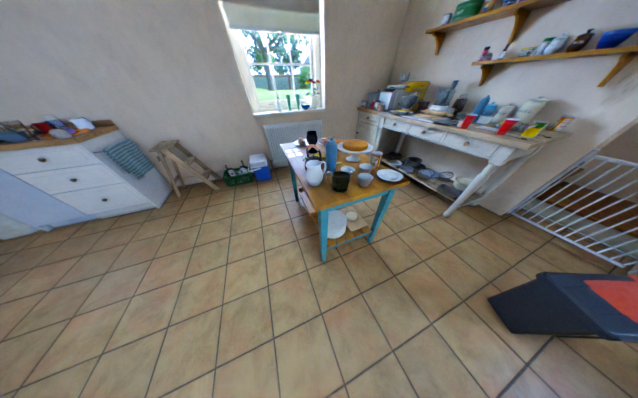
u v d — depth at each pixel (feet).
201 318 3.141
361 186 2.642
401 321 3.036
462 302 3.279
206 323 3.074
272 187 7.078
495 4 4.156
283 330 2.962
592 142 3.463
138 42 4.314
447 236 4.661
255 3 4.761
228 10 4.654
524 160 4.280
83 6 3.697
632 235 3.920
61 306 3.367
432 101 6.289
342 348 2.745
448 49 5.344
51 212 4.782
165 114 5.495
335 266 3.972
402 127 5.857
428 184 5.863
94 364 2.648
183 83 5.164
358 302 3.312
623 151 4.778
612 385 2.356
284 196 6.492
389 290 3.491
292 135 7.547
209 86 5.454
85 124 4.650
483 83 4.790
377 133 7.482
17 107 4.258
